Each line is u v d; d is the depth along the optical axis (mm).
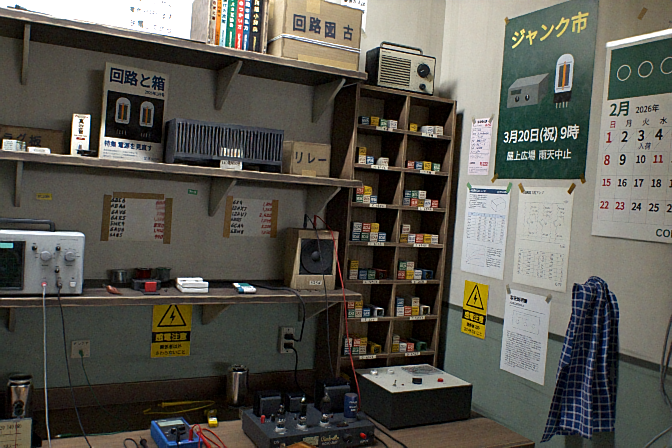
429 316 2129
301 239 1846
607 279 1606
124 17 1759
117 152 1657
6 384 1583
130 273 1816
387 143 2122
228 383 1839
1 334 1667
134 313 1829
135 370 1842
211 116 1897
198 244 1905
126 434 1591
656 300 1480
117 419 1688
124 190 1792
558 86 1778
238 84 1930
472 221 2088
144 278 1689
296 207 2051
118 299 1516
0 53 1621
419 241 2111
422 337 2217
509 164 1943
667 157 1467
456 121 2190
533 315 1826
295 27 1759
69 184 1722
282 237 2035
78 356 1748
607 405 1564
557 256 1756
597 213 1638
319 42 1800
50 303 1445
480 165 2064
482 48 2083
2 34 1592
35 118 1671
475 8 2124
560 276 1743
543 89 1829
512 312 1903
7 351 1677
